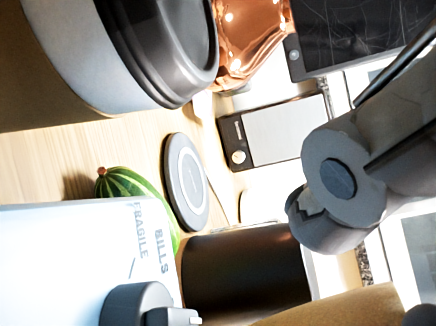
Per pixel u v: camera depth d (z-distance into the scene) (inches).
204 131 18.88
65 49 3.91
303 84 26.64
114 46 3.74
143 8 3.66
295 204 3.30
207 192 16.05
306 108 19.92
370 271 25.48
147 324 3.98
